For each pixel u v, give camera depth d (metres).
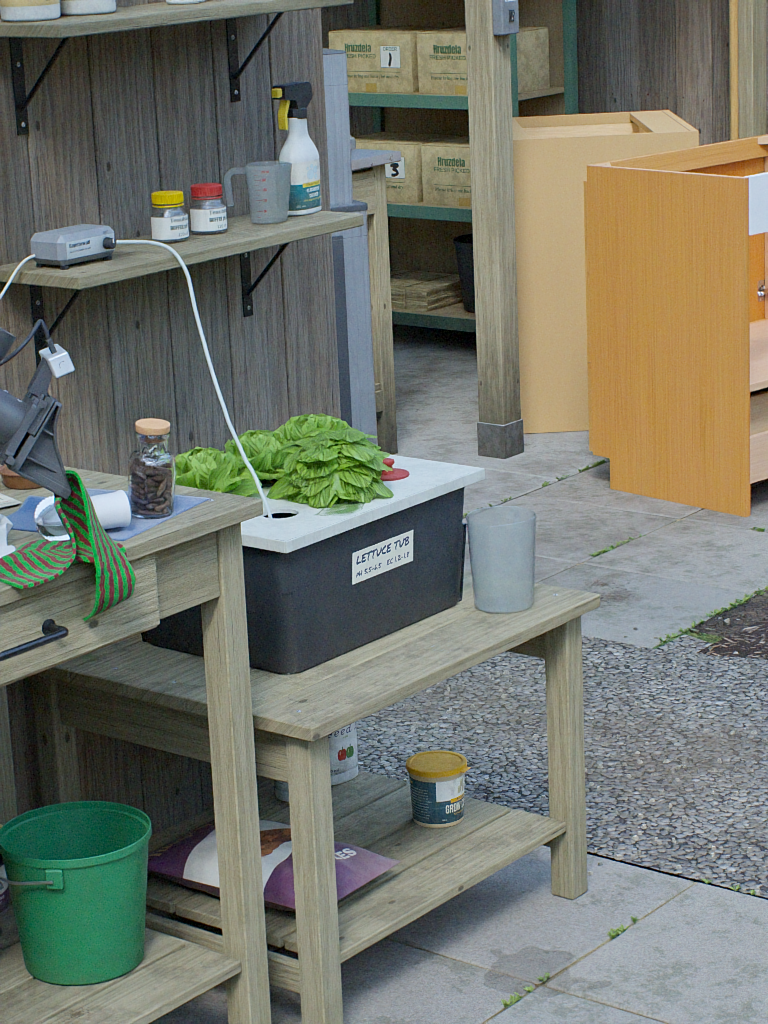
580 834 4.020
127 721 3.663
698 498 6.371
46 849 3.468
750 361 6.460
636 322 6.402
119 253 3.705
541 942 3.883
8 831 3.411
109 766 3.973
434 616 3.850
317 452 3.661
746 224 6.070
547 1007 3.661
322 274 4.238
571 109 8.305
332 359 4.290
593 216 6.437
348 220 3.975
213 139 3.974
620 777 4.543
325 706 3.463
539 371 7.213
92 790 3.948
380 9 8.742
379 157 6.803
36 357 3.721
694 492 6.377
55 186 3.710
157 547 3.113
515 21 6.679
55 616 2.996
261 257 4.105
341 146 5.523
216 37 3.948
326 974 3.520
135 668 3.665
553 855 4.033
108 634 3.075
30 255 3.687
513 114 8.033
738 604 5.558
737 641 5.298
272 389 4.172
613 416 6.536
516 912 3.997
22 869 3.304
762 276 7.001
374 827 4.007
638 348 6.417
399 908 3.695
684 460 6.379
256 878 3.397
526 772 4.601
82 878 3.288
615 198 6.366
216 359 4.049
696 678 5.076
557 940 3.887
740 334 6.148
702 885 4.066
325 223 3.930
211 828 3.851
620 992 3.701
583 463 6.886
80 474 3.442
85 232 3.599
